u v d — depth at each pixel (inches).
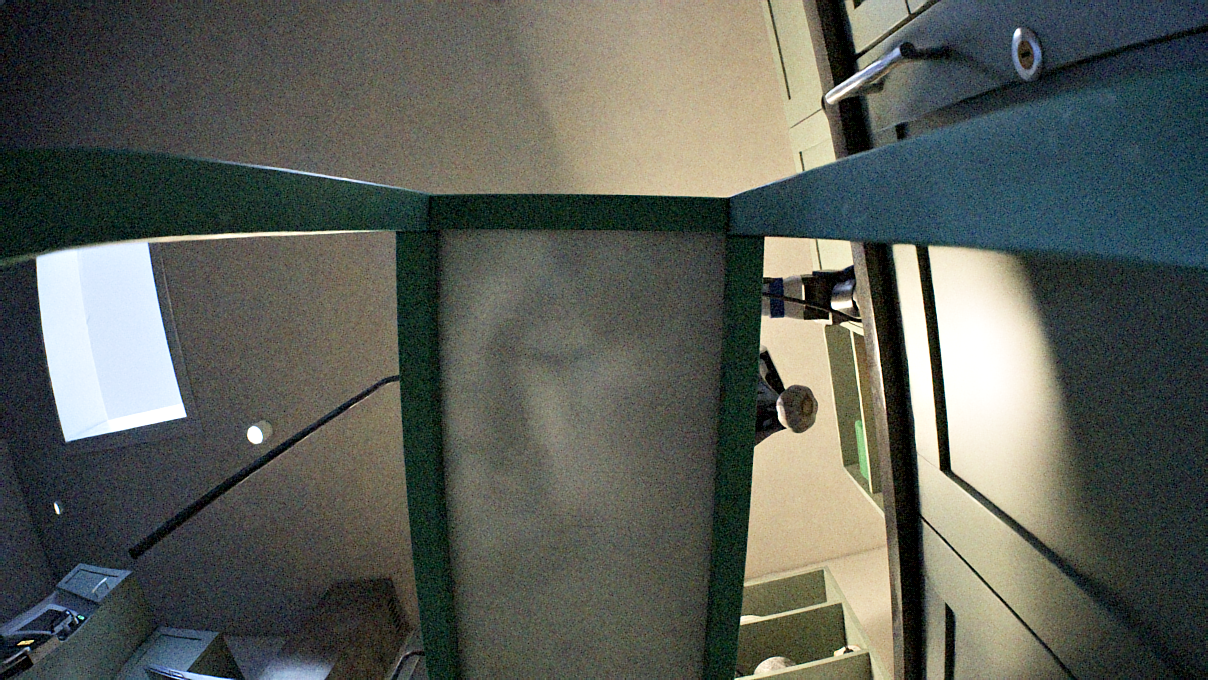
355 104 92.05
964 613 21.20
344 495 101.40
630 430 25.54
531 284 24.68
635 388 25.29
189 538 103.25
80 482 102.27
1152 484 10.74
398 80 91.58
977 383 18.90
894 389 24.79
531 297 24.76
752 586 80.46
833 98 20.96
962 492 20.45
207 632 82.92
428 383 23.92
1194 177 3.03
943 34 15.65
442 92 91.93
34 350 97.93
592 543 26.27
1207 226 2.95
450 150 93.24
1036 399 15.51
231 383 98.60
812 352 97.81
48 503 103.89
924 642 25.94
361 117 92.36
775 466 100.52
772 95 92.09
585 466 25.77
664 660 27.16
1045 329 14.59
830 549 102.77
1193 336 9.09
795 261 95.75
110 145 92.00
